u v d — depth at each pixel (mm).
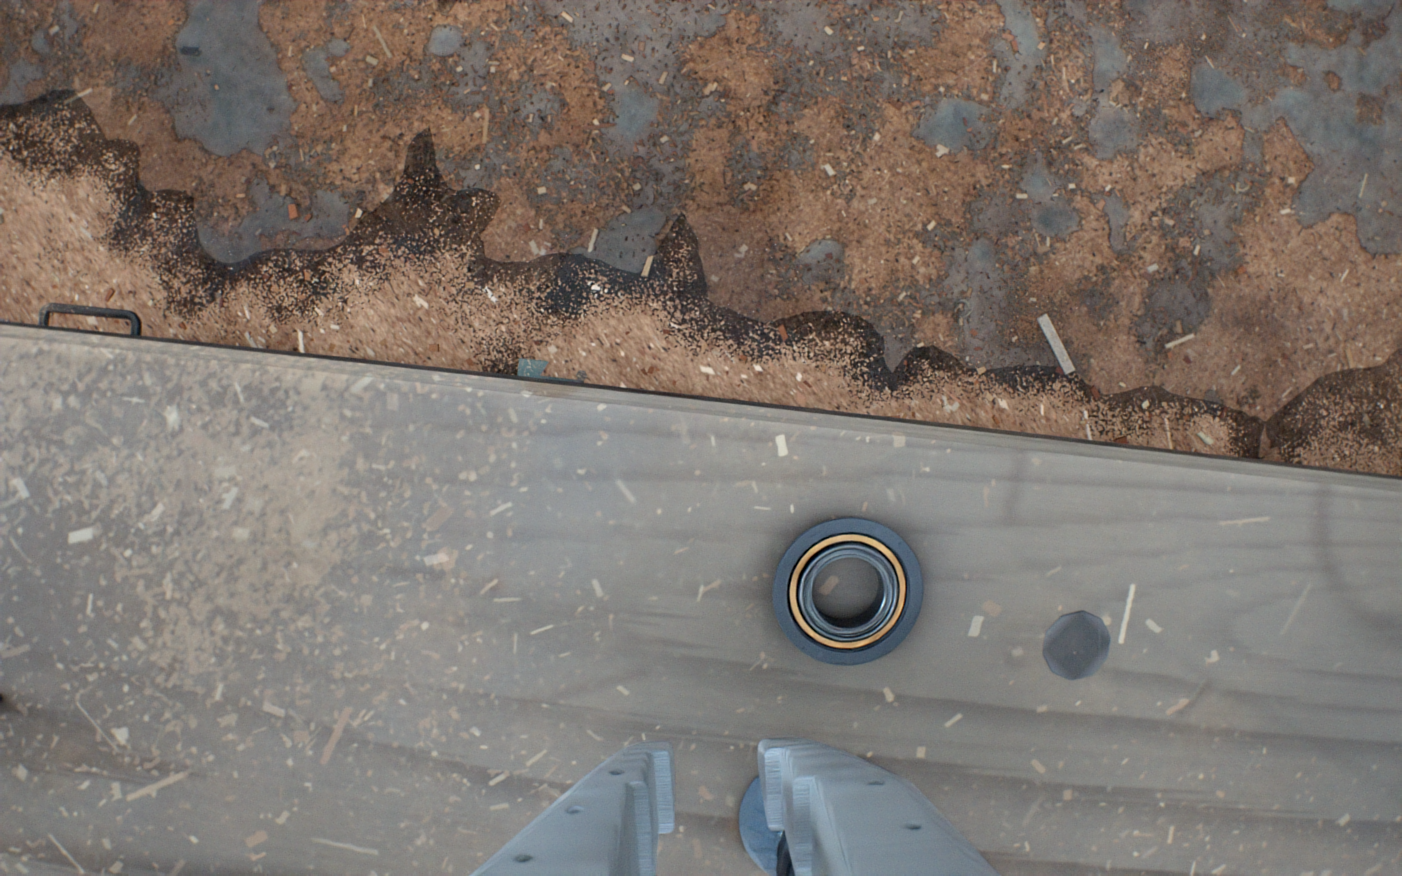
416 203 1029
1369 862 189
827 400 1035
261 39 1016
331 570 185
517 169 1026
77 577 185
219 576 185
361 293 1031
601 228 1030
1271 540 184
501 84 1020
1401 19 1009
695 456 183
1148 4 1010
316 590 185
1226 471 183
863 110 1021
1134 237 1029
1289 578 184
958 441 183
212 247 1032
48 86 1019
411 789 188
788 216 1029
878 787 83
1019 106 1019
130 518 184
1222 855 188
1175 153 1022
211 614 185
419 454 183
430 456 183
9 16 1013
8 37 1015
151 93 1020
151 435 183
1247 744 187
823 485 183
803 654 185
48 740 188
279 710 187
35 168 1026
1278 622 185
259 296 1033
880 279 1033
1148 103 1018
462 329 1032
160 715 187
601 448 183
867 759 187
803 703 186
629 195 1028
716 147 1024
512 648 186
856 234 1030
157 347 183
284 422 183
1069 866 189
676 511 184
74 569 185
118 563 185
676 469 183
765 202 1028
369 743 187
